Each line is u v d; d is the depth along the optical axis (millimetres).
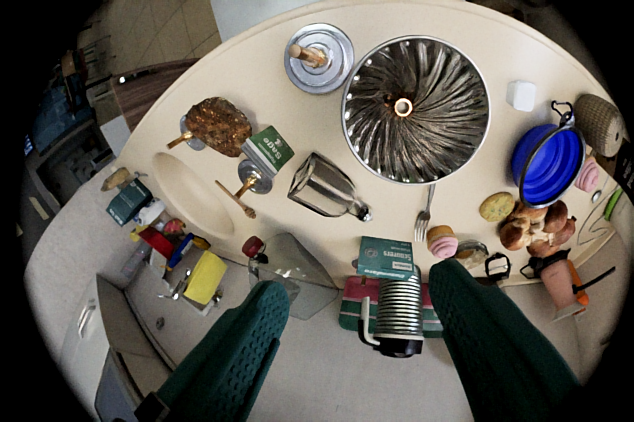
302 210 326
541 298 217
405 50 64
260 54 130
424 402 224
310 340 423
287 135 211
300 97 168
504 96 90
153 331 401
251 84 161
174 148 276
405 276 281
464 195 202
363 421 221
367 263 288
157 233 585
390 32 93
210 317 486
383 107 127
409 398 246
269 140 189
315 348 403
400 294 316
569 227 93
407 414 211
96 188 390
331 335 429
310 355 388
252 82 159
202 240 689
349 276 524
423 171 126
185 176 545
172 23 392
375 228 312
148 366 213
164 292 566
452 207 225
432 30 78
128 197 420
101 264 414
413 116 135
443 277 52
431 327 378
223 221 645
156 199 529
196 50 620
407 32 88
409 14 73
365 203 271
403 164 133
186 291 401
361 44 110
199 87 166
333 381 323
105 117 1113
